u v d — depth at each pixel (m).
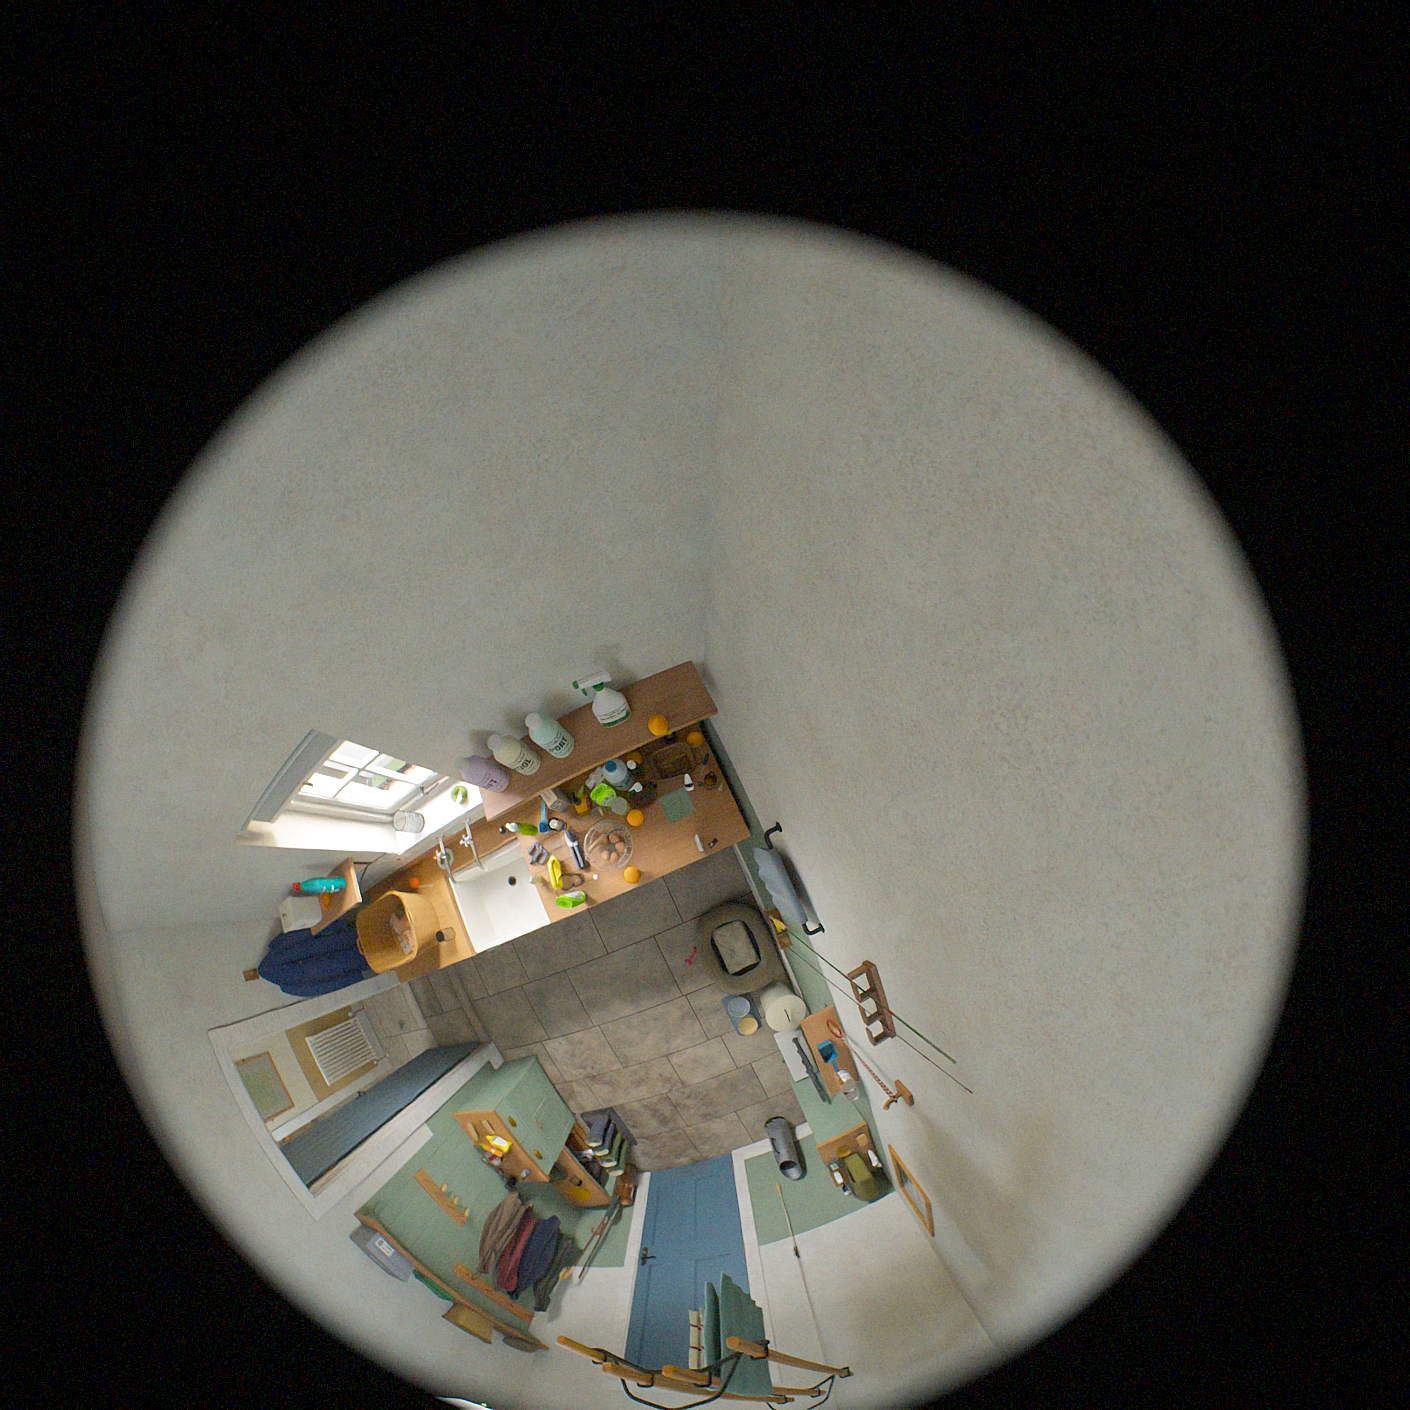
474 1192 1.060
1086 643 0.097
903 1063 0.672
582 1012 2.264
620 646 0.790
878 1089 0.975
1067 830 0.166
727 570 0.550
